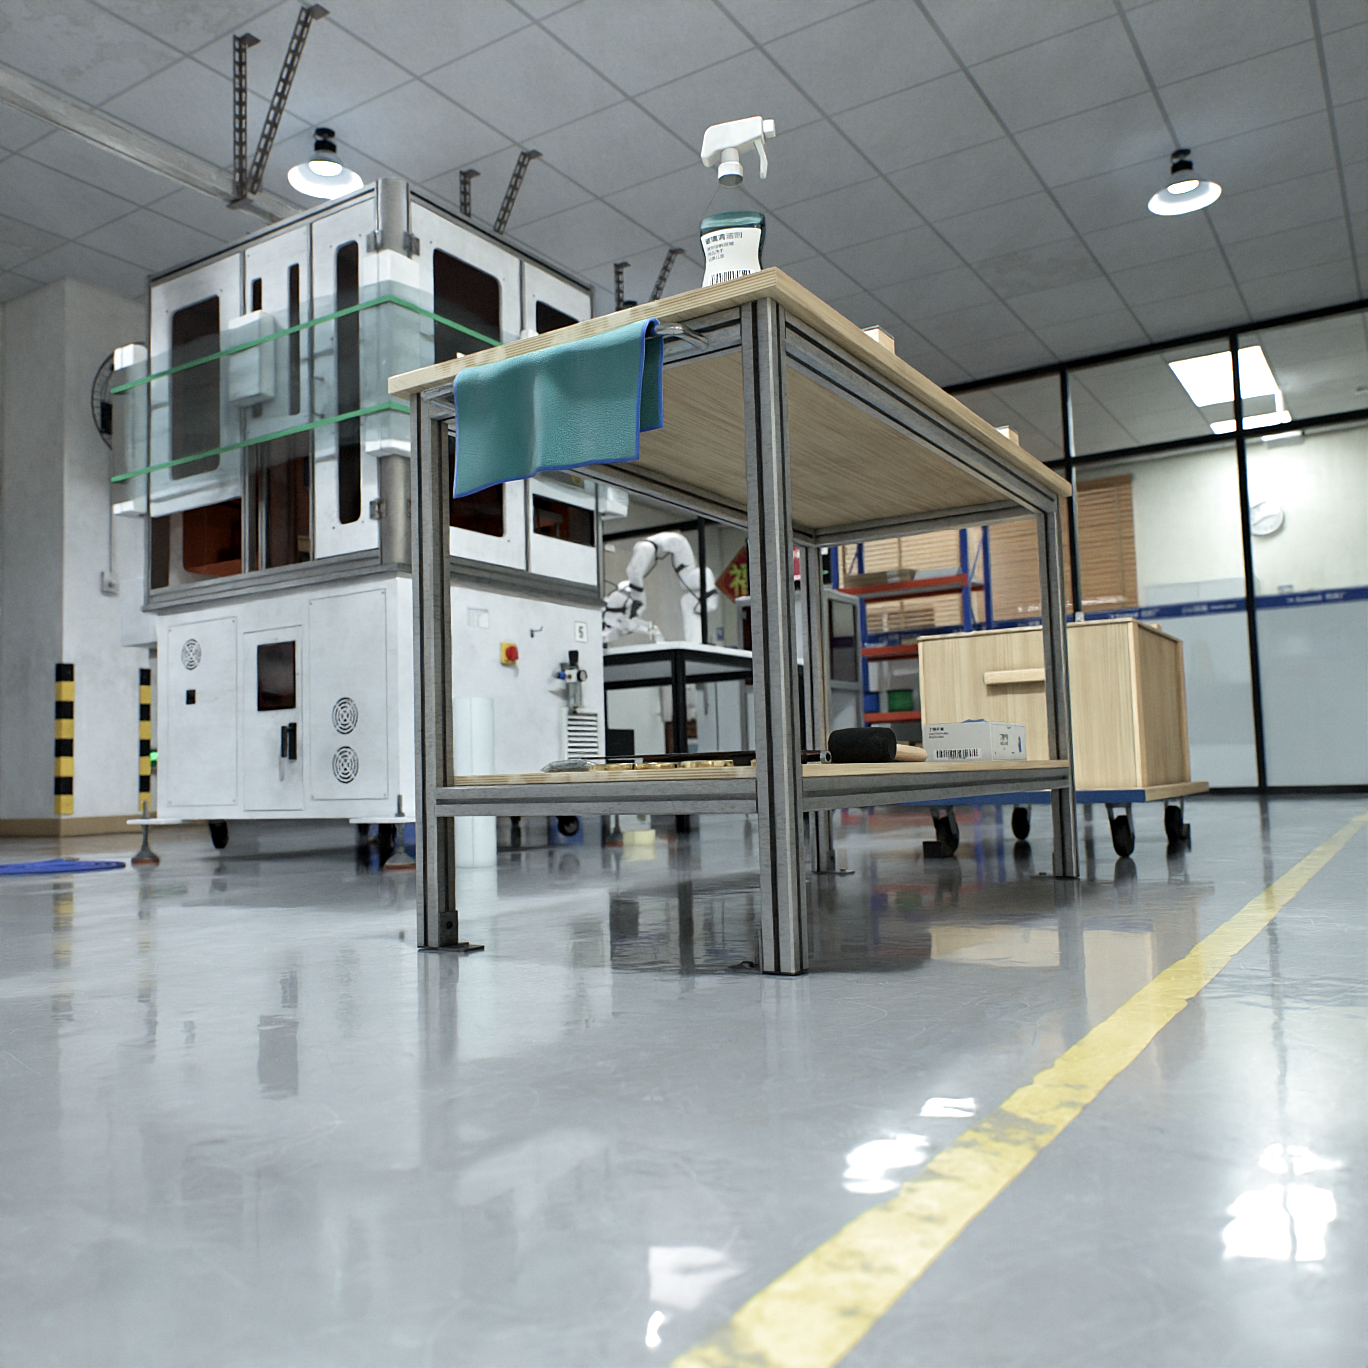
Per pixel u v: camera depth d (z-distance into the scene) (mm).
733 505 2375
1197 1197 613
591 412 1403
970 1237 570
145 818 3817
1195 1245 552
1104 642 2881
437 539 1652
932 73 4804
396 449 3242
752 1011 1126
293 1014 1179
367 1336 486
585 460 1406
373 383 3267
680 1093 843
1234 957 1352
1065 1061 900
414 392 1668
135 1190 672
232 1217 625
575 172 5504
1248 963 1309
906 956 1429
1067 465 8246
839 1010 1119
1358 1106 764
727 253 1469
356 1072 933
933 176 5641
